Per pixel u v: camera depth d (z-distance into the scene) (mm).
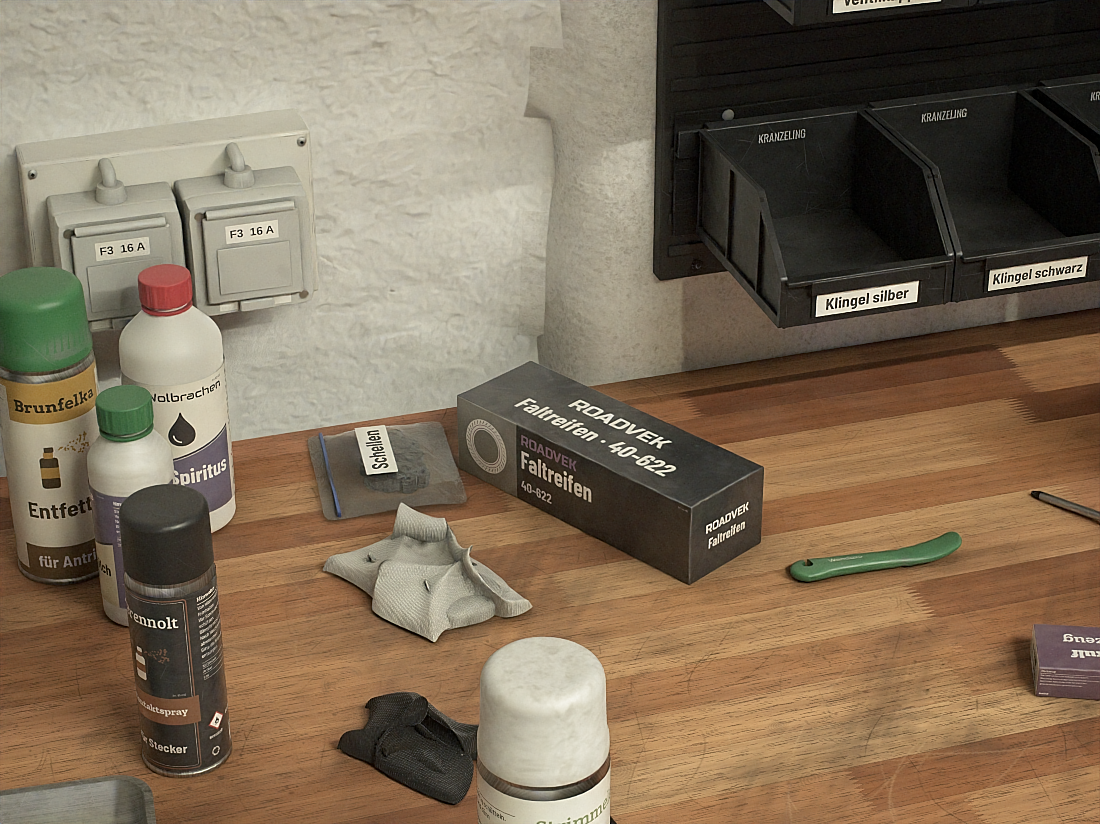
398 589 1499
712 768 1364
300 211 1603
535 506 1621
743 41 1666
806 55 1689
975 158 1750
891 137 1657
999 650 1468
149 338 1521
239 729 1400
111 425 1431
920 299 1602
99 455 1443
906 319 1844
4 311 1449
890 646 1472
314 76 1659
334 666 1456
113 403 1433
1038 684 1420
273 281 1613
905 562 1547
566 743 1088
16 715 1413
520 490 1626
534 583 1538
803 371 1796
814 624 1494
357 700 1425
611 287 1755
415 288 1784
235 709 1417
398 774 1352
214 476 1572
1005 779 1354
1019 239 1690
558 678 1092
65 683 1442
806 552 1569
